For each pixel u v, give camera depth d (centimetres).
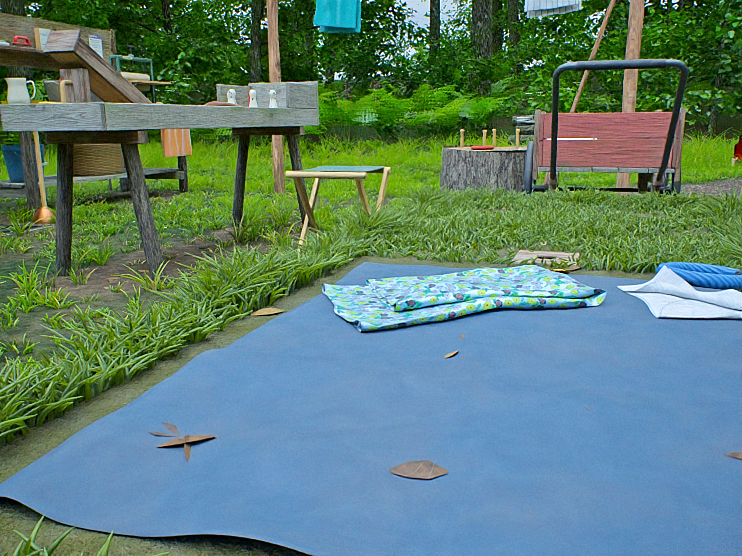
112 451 53.9
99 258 302.4
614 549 41.0
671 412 59.6
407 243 137.9
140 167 260.2
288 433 56.4
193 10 3332.4
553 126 273.2
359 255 132.9
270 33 561.4
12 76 1442.2
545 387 65.8
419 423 58.8
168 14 2124.0
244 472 50.0
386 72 1668.2
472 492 47.7
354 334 83.3
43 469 51.5
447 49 1825.0
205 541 42.7
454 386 65.8
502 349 76.9
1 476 50.8
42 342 197.6
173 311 87.7
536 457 52.0
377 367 69.9
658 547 41.3
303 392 65.4
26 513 46.0
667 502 46.2
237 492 47.5
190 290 94.5
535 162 314.0
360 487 48.3
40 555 39.9
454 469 50.7
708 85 1802.0
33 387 58.5
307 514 45.2
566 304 92.3
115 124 241.7
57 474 50.6
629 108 484.3
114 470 51.3
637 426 57.2
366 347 78.6
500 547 41.4
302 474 49.6
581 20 1295.9
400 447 54.4
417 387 65.9
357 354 76.0
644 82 1558.8
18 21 508.0
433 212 179.4
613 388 65.4
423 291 96.6
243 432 57.1
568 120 303.3
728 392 64.4
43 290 259.1
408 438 56.0
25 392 58.3
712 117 1676.4
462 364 72.0
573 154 306.0
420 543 41.9
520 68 3218.6
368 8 1514.8
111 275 283.5
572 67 248.2
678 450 53.5
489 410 60.9
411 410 61.4
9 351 189.8
